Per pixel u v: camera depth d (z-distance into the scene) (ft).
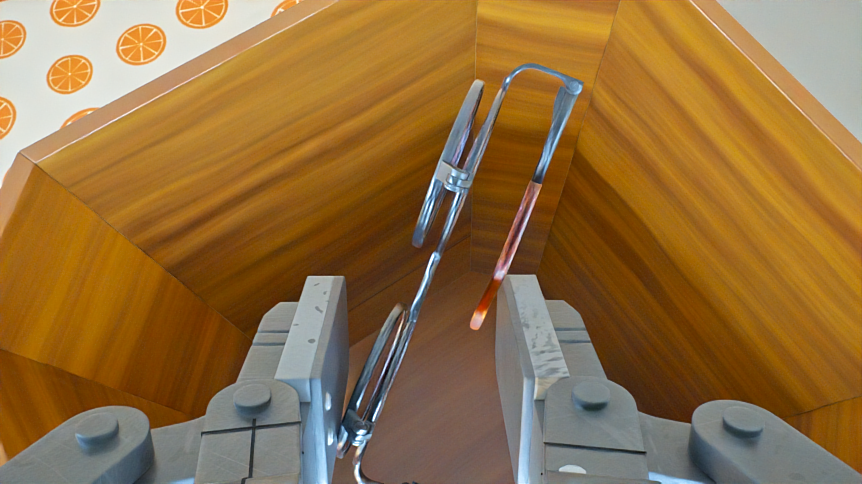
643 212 1.244
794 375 1.101
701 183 1.057
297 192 1.183
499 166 1.450
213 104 0.920
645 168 1.167
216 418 0.307
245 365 0.375
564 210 1.521
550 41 1.104
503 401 0.432
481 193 1.562
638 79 1.061
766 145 0.900
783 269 0.995
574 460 0.283
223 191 1.071
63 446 0.290
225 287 1.288
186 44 2.294
